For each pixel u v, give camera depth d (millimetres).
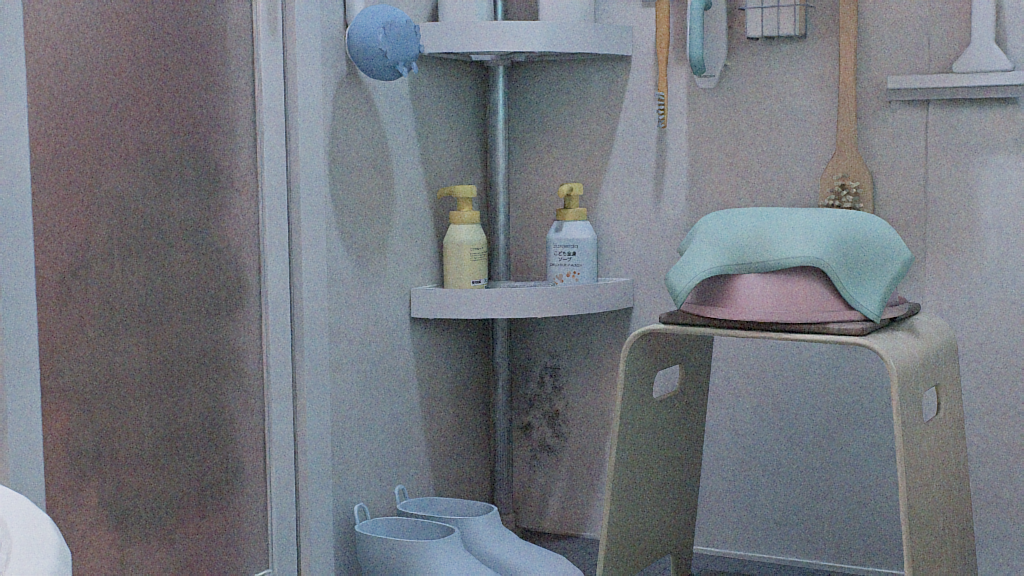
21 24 1312
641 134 2049
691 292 1630
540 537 2150
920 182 1879
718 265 1554
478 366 2164
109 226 1434
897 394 1476
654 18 2024
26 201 1325
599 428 2124
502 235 2105
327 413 1752
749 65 1968
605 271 2095
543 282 2010
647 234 2060
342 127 1816
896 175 1892
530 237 2145
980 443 1876
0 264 1301
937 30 1851
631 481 1696
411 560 1739
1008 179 1829
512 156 2146
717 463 2045
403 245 1958
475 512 1921
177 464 1539
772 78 1955
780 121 1956
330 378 1812
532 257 2147
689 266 1568
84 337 1409
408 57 1797
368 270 1882
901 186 1890
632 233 2070
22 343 1327
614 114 2065
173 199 1518
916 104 1872
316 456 1734
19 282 1321
